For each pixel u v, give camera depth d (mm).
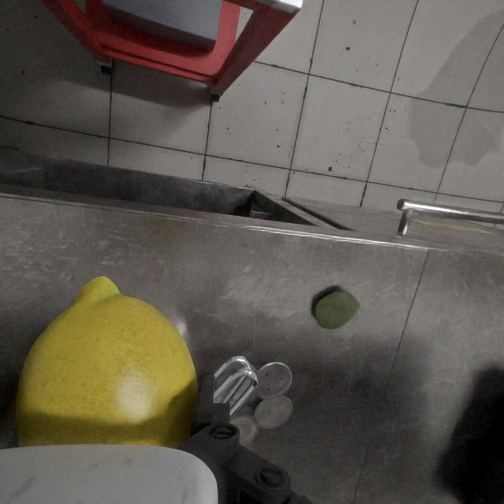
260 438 455
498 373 495
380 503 530
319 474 493
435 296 439
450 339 464
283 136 1211
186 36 821
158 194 1008
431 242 454
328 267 400
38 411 135
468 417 511
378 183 1327
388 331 442
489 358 485
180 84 1106
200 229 359
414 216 1040
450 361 475
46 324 360
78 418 132
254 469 110
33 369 142
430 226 850
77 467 85
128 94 1089
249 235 371
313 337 424
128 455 92
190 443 112
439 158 1342
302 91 1179
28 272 341
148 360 145
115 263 354
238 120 1169
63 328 148
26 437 138
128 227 346
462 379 488
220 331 399
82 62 1045
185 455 94
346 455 492
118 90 1081
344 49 1165
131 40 863
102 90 1073
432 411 496
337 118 1227
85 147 1110
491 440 529
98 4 835
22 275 341
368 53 1183
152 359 146
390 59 1202
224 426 124
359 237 403
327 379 447
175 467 88
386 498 529
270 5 402
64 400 133
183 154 1168
